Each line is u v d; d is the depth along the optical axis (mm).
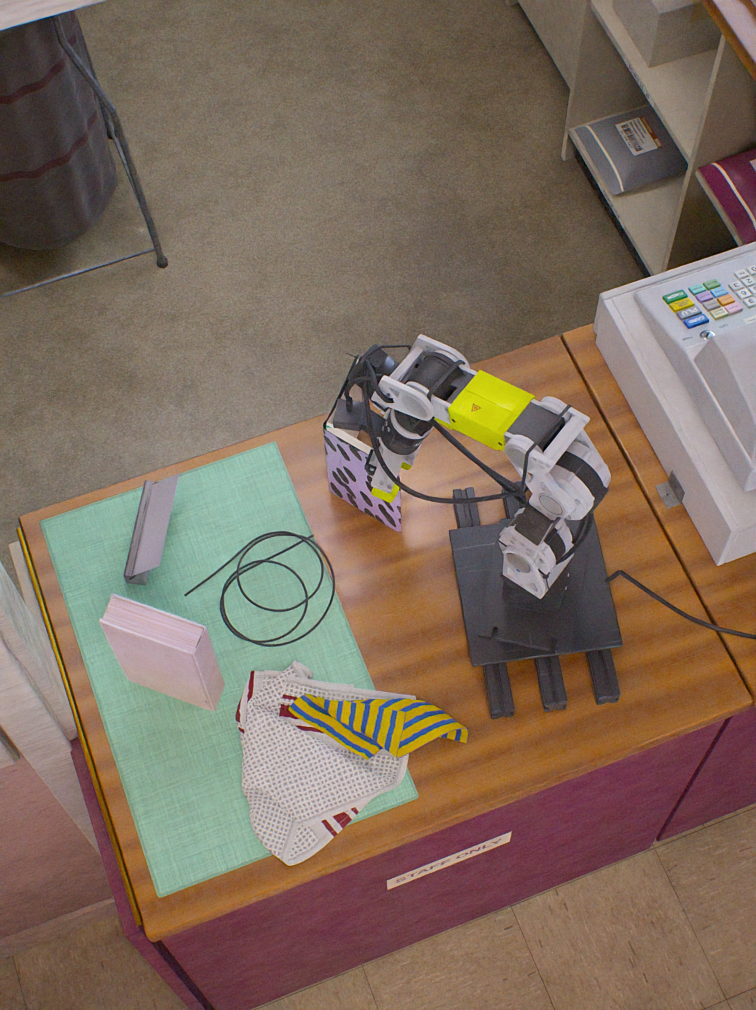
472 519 2039
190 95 3656
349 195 3508
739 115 2790
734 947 2696
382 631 1995
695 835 2792
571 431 1625
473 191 3511
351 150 3572
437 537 2061
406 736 1917
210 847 1859
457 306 3358
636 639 1988
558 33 3524
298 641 1987
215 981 2279
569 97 3377
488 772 1904
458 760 1911
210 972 2211
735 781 2470
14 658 1674
